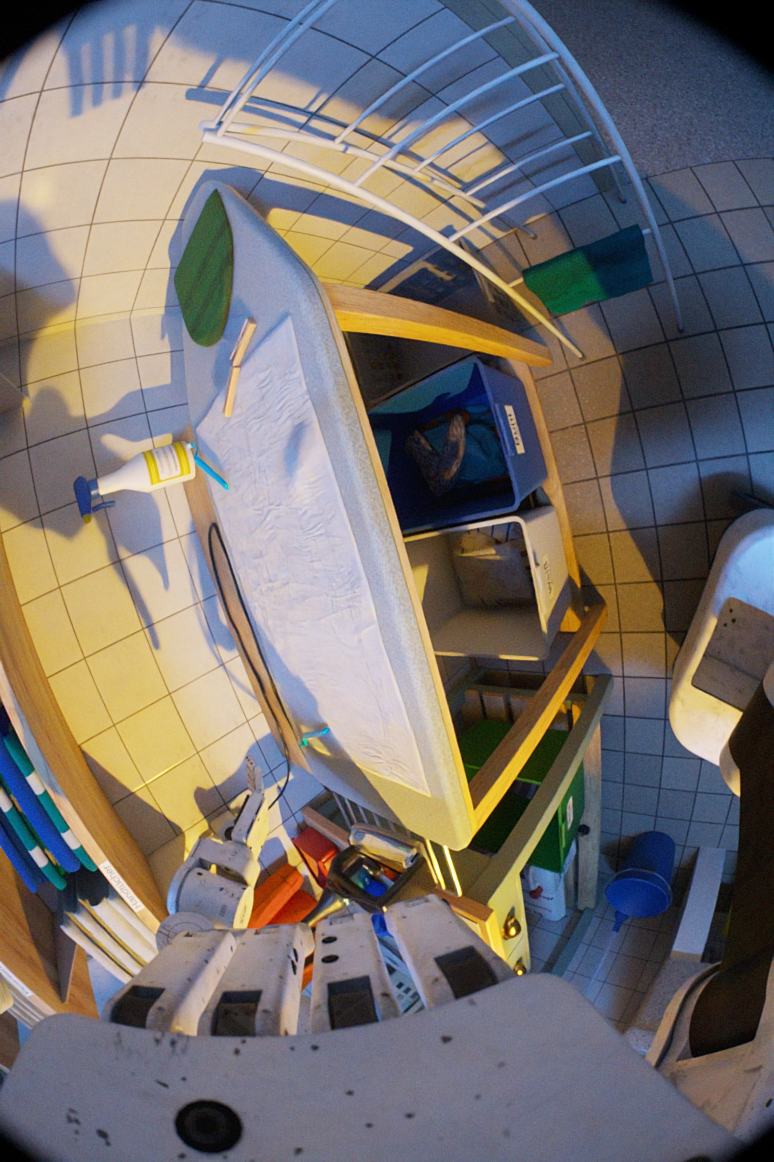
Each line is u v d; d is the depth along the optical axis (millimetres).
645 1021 489
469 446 927
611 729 1182
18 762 348
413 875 540
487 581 1126
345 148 296
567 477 1030
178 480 707
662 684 1002
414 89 290
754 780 327
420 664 437
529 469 865
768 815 255
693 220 454
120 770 684
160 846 720
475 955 54
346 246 767
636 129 381
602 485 963
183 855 682
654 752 1076
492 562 1068
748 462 639
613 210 588
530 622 1053
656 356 716
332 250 769
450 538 1287
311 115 321
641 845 1110
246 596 678
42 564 594
